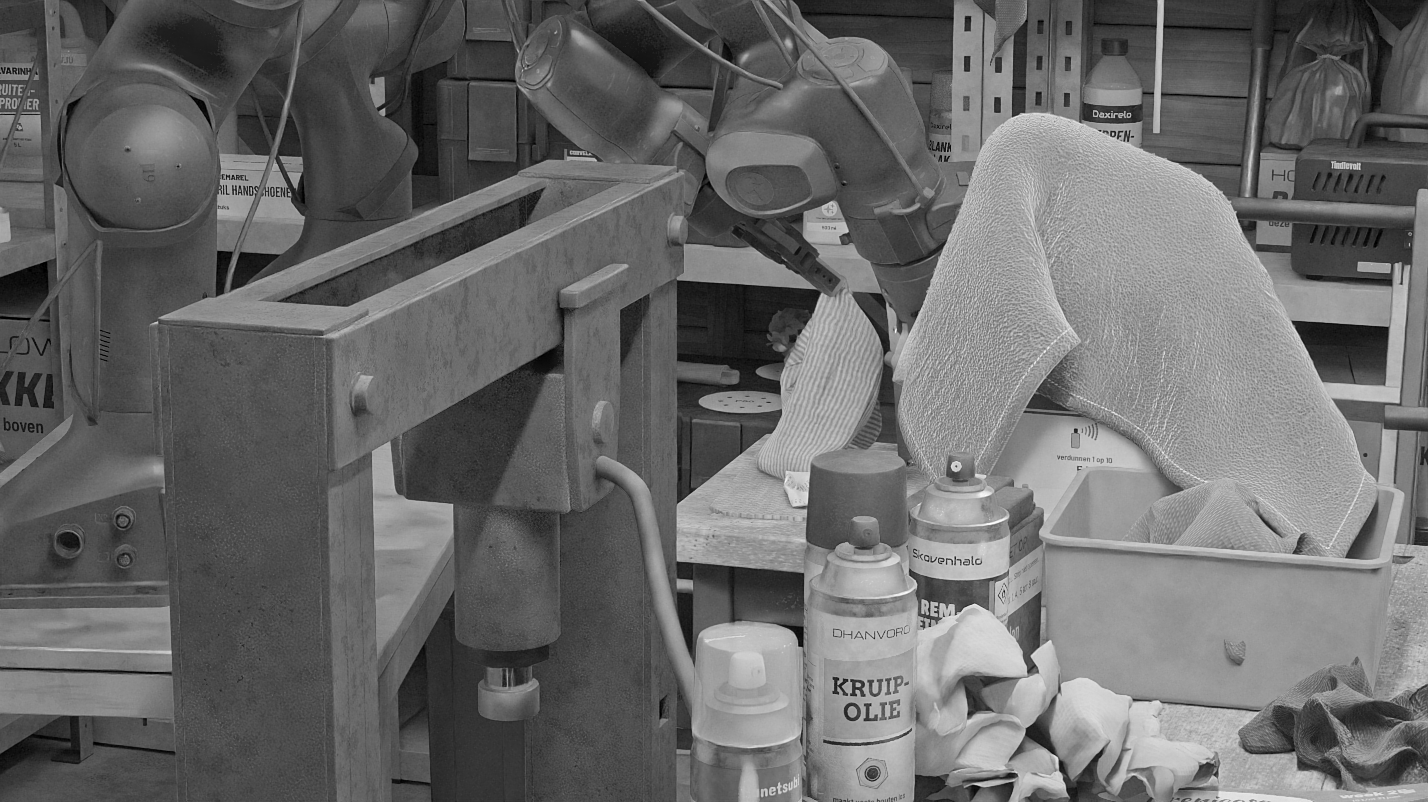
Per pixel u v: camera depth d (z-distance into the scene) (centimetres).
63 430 277.2
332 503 164.2
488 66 397.4
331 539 164.4
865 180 239.6
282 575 165.5
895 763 172.0
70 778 423.6
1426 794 177.4
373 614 170.7
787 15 247.6
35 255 408.1
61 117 227.6
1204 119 418.9
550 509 197.9
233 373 163.7
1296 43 394.2
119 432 224.6
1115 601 196.8
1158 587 195.7
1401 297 362.6
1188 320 211.4
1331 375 383.2
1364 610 192.5
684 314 449.1
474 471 199.0
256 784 169.0
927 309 219.2
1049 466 217.1
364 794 171.3
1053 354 209.2
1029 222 212.3
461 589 202.5
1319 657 194.0
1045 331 209.5
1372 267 367.7
